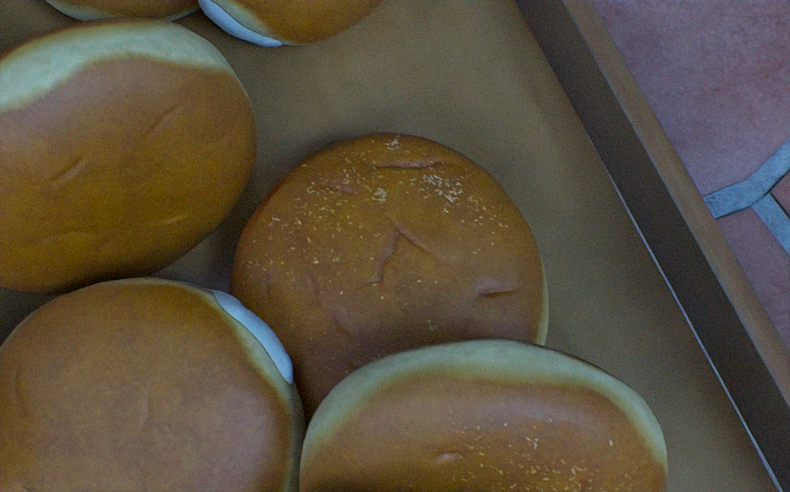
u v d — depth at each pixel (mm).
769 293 435
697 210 370
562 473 319
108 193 358
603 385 323
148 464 347
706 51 463
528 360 319
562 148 422
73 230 362
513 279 372
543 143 423
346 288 370
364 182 380
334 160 386
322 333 369
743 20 467
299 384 370
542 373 317
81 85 338
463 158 388
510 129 425
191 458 346
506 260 373
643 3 469
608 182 418
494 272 371
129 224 371
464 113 427
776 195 447
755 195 449
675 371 399
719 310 374
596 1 470
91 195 356
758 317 360
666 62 462
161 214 374
